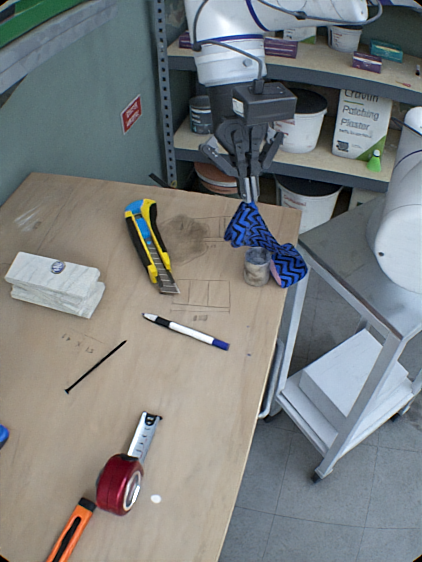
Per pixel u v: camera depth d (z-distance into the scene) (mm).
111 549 445
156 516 476
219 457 528
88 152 1199
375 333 1729
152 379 603
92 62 1089
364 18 458
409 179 595
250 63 533
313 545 1192
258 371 609
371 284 811
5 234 811
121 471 450
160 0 1259
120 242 786
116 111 1303
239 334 651
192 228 806
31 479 501
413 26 1420
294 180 1814
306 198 1761
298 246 909
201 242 781
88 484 502
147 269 723
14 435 542
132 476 460
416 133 666
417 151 655
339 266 843
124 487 441
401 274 623
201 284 717
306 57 1402
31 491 490
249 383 597
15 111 843
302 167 1605
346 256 861
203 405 576
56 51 517
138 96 1420
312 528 1233
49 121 978
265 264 678
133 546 449
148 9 1312
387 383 1223
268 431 1472
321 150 1676
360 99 1466
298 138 1603
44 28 481
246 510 1288
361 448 1410
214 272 734
